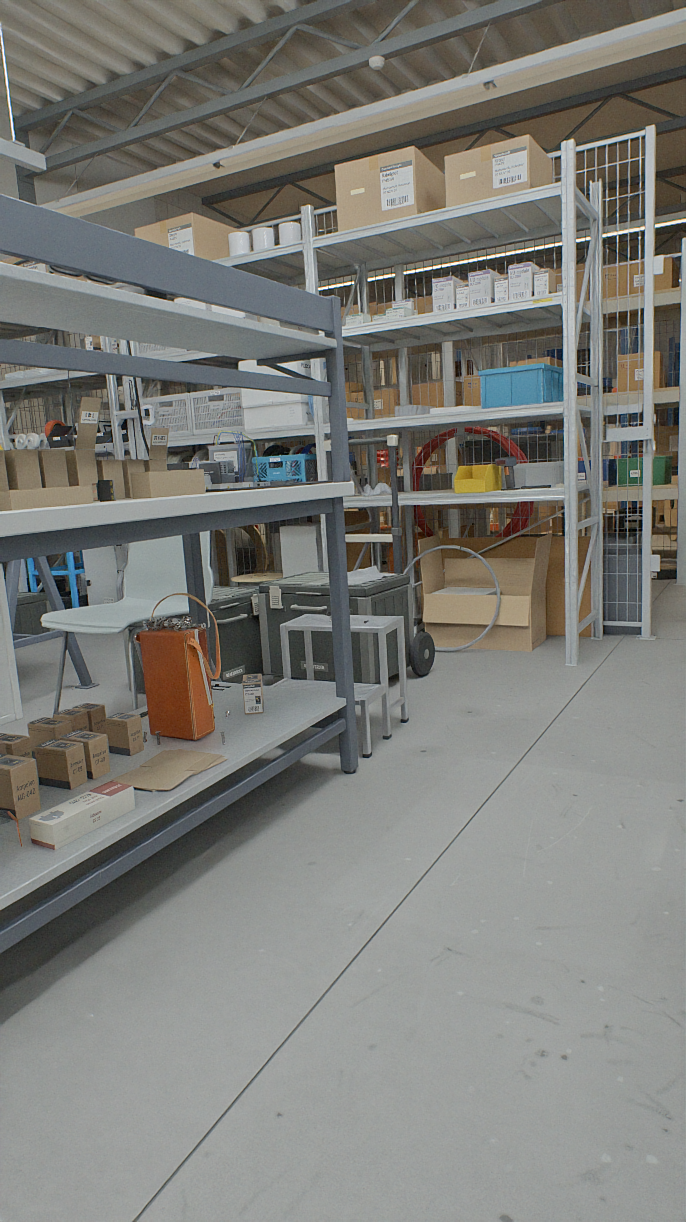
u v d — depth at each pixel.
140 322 1.738
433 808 2.202
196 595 2.641
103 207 6.020
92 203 5.934
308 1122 1.164
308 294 2.130
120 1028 1.388
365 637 3.232
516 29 5.764
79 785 1.850
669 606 4.862
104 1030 1.386
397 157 3.619
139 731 2.049
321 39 5.742
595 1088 1.195
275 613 3.468
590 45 4.162
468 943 1.574
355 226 3.762
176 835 1.767
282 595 3.429
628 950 1.522
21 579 5.300
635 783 2.289
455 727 2.867
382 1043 1.315
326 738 2.344
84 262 1.452
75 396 5.666
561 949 1.537
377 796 2.305
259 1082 1.246
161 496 1.752
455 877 1.828
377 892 1.783
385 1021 1.366
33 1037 1.379
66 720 2.043
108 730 2.047
